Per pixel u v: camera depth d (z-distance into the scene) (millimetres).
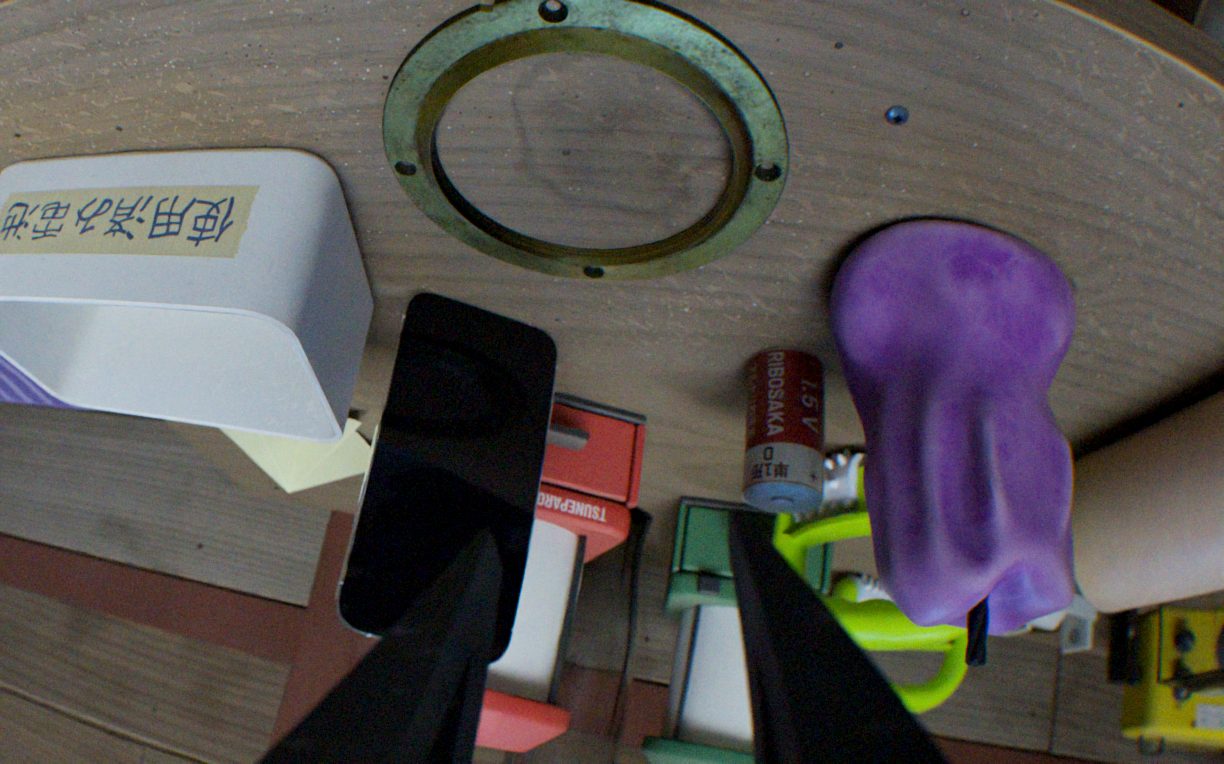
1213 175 53
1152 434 129
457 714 101
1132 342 119
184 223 230
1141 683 245
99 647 789
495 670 324
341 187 244
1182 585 115
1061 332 118
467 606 101
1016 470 121
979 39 85
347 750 86
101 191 247
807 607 69
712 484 379
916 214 144
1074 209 102
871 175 142
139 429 852
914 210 143
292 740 90
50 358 342
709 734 367
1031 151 99
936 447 140
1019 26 74
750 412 244
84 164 256
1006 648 419
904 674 464
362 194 245
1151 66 51
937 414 141
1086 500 164
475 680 105
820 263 184
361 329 294
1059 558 110
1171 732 208
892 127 124
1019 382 125
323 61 187
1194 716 193
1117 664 240
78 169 256
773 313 219
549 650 330
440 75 175
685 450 351
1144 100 59
